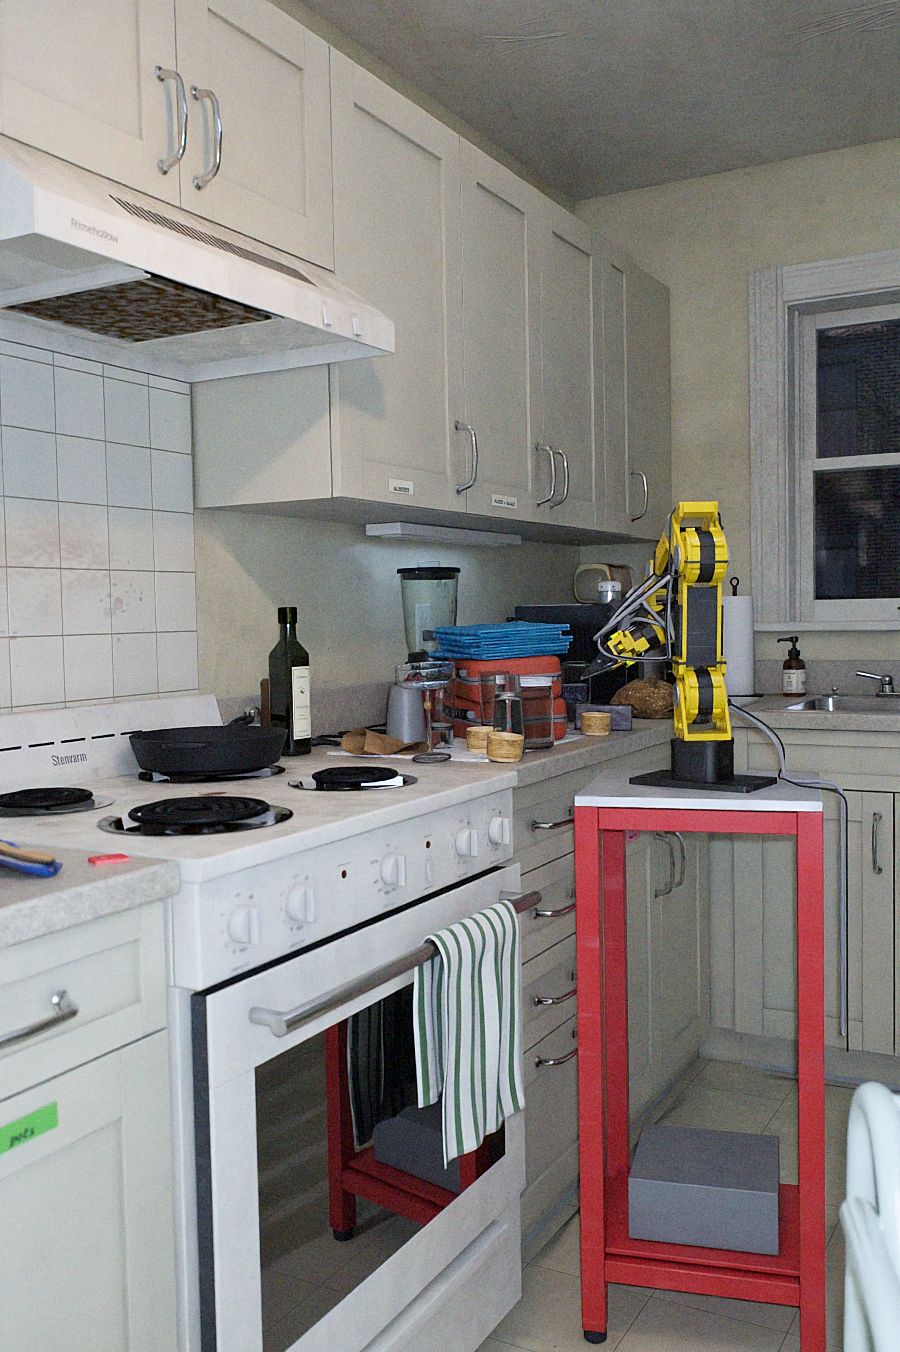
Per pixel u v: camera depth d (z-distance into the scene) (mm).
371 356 2021
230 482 2190
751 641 3421
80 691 1987
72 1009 1124
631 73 2878
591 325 3055
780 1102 2851
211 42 1787
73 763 1890
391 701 2302
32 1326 1146
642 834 2574
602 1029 1912
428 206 2347
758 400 3513
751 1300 2039
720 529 1988
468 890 1781
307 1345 1435
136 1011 1253
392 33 2657
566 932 2224
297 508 2282
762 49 2768
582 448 3021
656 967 2657
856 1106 1057
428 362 2351
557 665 2314
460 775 1895
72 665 1971
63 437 1951
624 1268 1907
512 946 1746
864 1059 2942
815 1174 1818
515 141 3280
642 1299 2048
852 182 3370
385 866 1588
